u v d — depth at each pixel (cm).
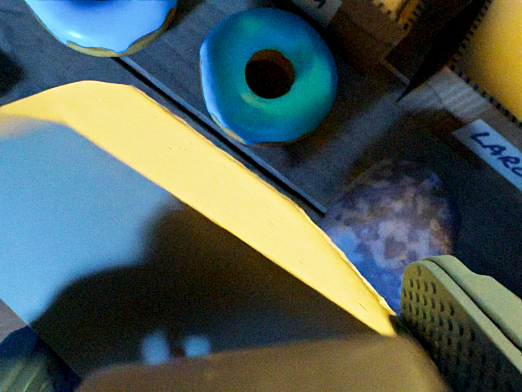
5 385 7.1
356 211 24.0
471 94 26.5
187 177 9.5
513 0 34.8
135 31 23.6
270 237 10.0
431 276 9.7
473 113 27.7
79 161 7.2
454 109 28.4
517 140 27.5
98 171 7.3
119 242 7.7
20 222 7.3
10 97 23.7
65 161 7.2
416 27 31.9
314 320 8.8
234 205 10.4
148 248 7.8
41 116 7.0
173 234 7.8
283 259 8.9
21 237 7.4
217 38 24.5
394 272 22.3
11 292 7.6
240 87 24.6
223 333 8.5
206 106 24.9
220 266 8.1
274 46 26.3
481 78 32.0
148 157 8.7
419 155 31.2
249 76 28.3
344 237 23.3
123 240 7.7
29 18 24.8
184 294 8.2
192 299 8.2
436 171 31.3
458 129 29.8
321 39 26.6
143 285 8.0
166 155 10.2
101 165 7.3
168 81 26.6
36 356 7.9
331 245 16.6
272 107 24.8
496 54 33.0
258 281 8.4
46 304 7.8
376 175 25.5
